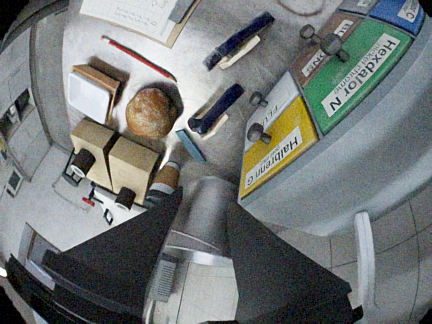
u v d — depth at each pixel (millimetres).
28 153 1363
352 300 181
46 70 990
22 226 1093
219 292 614
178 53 225
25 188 1388
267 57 214
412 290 71
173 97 290
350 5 94
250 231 81
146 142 392
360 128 87
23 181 1399
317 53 148
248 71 237
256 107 284
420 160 86
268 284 59
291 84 186
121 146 372
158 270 1100
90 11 143
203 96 282
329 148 105
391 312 82
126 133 378
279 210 181
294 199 160
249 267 74
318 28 160
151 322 1395
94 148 337
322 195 149
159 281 1052
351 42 96
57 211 1637
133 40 206
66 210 1734
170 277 1107
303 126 138
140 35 200
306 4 138
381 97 68
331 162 114
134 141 396
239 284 76
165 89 279
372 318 64
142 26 185
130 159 369
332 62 120
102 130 359
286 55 205
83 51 210
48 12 273
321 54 139
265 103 234
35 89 1130
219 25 187
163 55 229
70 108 328
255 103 230
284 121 173
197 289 817
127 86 277
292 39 185
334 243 299
